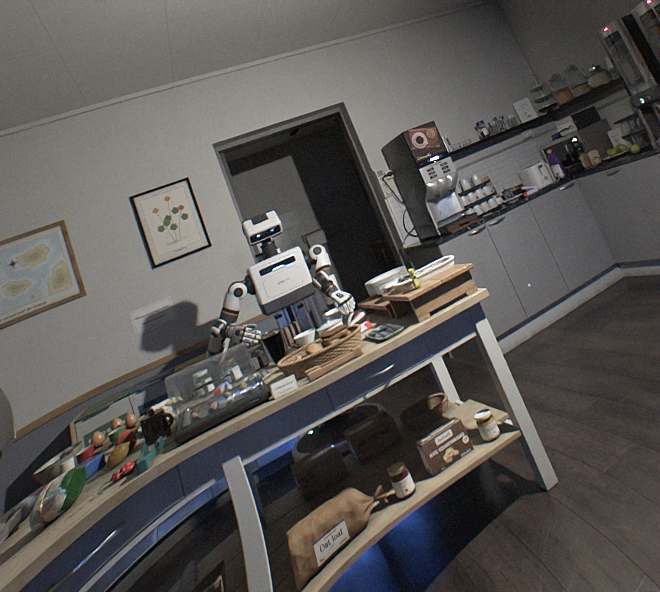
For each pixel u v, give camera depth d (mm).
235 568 1940
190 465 1613
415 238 4206
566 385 2718
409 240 4184
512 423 2022
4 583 1450
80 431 2889
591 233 4067
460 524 1963
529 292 3736
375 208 4453
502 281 3697
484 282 3651
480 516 1957
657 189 3504
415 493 1836
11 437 1810
